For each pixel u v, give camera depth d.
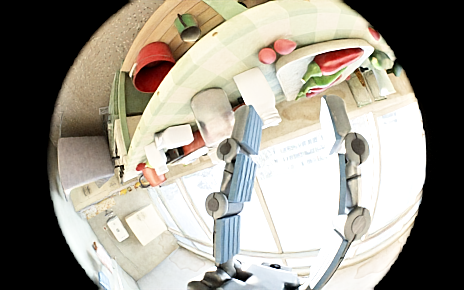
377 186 0.304
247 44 0.091
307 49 0.096
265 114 0.162
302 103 0.423
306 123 0.441
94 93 0.347
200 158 0.774
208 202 0.060
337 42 0.063
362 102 0.271
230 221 0.059
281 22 0.056
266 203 0.718
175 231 1.780
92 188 0.707
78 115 0.292
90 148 0.469
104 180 0.704
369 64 0.097
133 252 1.088
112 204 1.163
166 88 0.126
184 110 0.208
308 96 0.304
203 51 0.088
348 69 0.151
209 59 0.101
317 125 0.426
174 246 1.882
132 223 1.235
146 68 0.498
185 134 0.270
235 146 0.063
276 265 0.069
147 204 1.762
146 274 0.993
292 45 0.079
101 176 0.566
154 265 1.275
